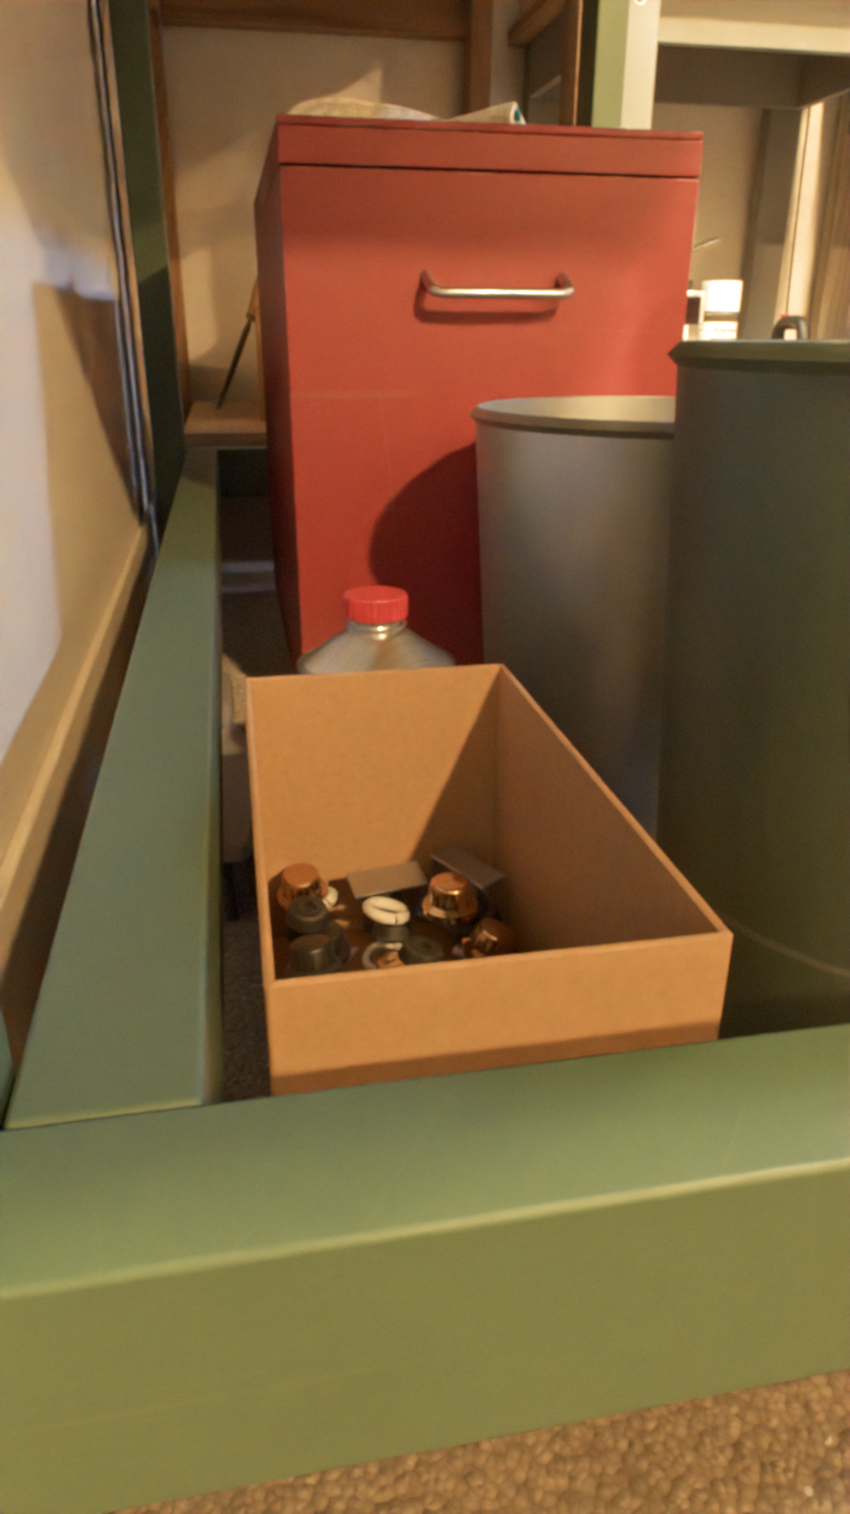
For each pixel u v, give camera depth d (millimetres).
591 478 543
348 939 535
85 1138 186
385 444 744
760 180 1930
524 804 471
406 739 505
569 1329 185
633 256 725
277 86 1766
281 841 514
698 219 1984
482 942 454
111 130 1220
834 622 325
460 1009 269
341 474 747
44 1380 165
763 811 370
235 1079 439
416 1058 272
